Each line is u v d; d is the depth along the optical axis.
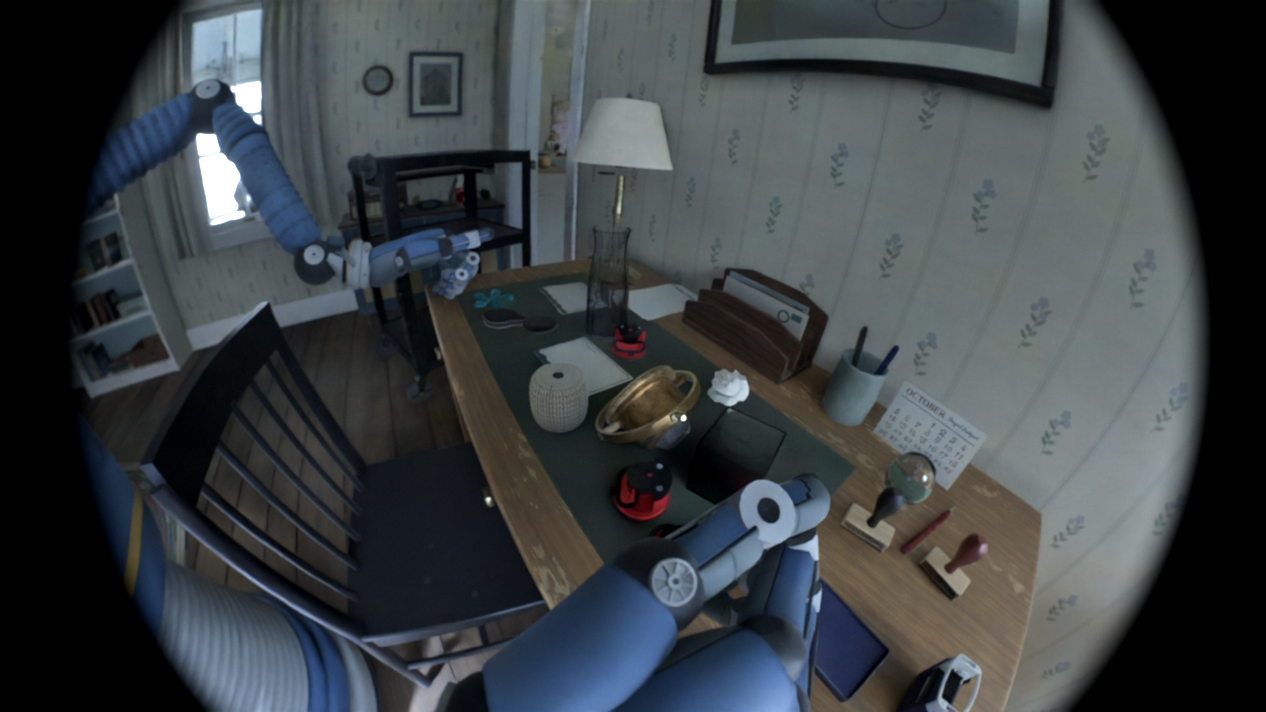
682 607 0.101
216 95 0.294
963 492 0.380
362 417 1.328
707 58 0.686
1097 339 0.268
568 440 0.440
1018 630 0.194
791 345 0.591
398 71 1.640
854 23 0.428
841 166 0.558
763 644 0.088
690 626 0.255
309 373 1.504
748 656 0.083
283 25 0.992
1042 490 0.346
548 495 0.366
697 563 0.115
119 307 0.853
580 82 1.162
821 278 0.654
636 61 0.916
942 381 0.490
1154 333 0.191
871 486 0.400
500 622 0.765
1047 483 0.339
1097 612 0.218
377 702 0.467
